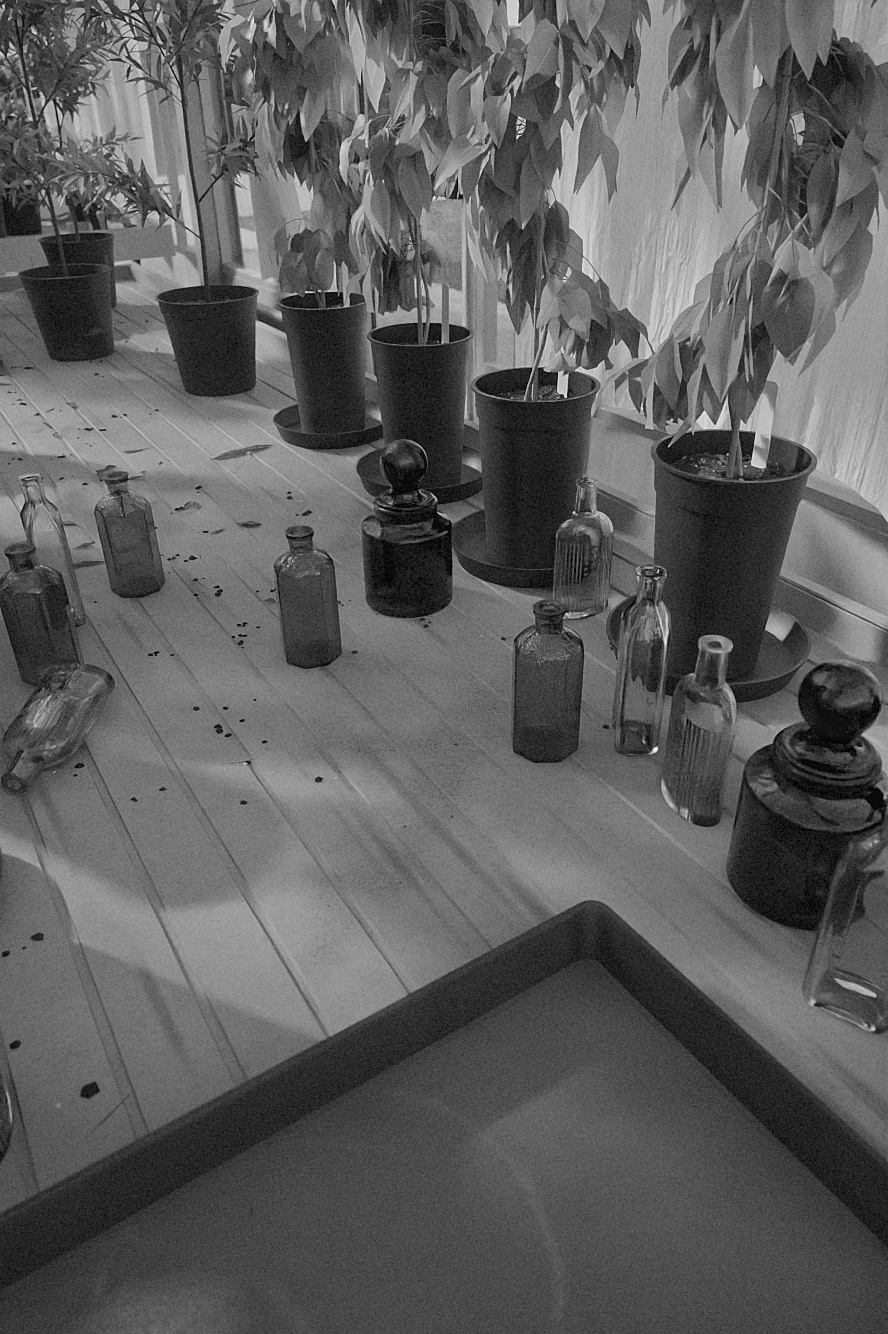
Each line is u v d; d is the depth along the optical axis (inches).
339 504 57.78
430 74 46.87
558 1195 21.67
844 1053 24.87
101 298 87.51
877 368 72.89
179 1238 20.99
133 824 33.03
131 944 28.41
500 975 25.68
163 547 52.81
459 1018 25.31
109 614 46.21
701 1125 23.06
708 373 32.85
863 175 29.32
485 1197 21.65
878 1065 24.55
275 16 54.51
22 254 151.99
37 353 91.92
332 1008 26.33
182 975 27.39
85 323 87.27
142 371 85.83
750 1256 20.48
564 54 36.32
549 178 39.32
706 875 30.67
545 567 49.05
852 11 64.60
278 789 34.54
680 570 37.95
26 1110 23.85
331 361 64.53
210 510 57.30
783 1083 22.18
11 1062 25.04
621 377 37.18
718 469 38.40
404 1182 21.98
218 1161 22.26
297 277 59.50
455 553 51.53
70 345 87.94
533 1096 23.78
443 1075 24.33
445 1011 24.93
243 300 74.70
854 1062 24.63
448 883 30.36
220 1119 21.90
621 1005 26.07
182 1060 25.00
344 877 30.66
